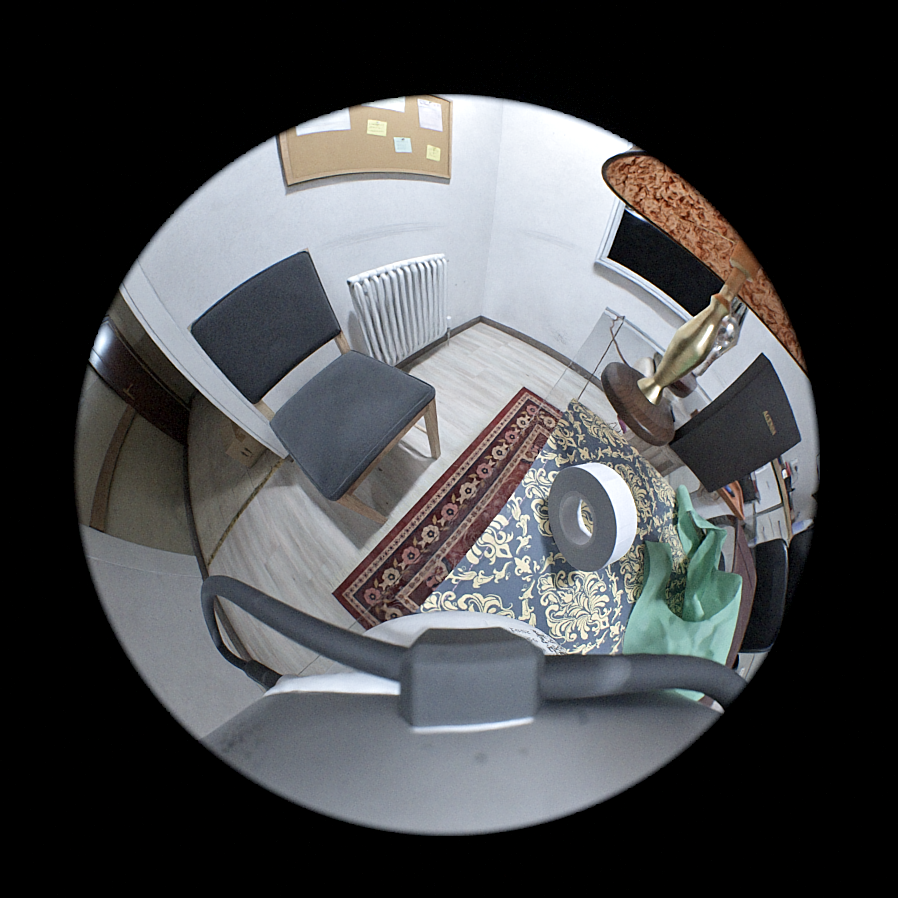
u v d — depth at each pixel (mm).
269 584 699
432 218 532
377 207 350
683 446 160
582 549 103
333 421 522
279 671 473
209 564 662
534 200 438
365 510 645
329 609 691
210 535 749
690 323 76
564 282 855
